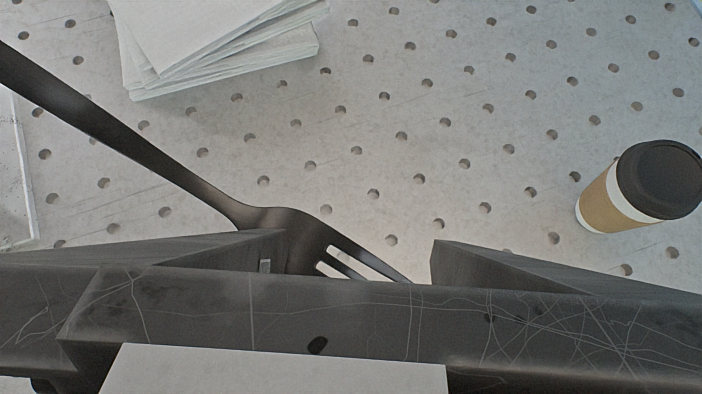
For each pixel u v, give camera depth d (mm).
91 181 460
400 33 519
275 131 480
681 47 516
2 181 446
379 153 473
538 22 525
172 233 445
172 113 485
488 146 477
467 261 96
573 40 518
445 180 465
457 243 122
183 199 455
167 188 459
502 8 531
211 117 484
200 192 143
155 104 488
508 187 463
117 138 150
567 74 504
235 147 473
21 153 457
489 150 475
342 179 464
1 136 461
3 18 519
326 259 144
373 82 499
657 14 530
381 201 457
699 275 438
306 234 147
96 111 154
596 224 423
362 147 475
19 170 450
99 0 528
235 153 471
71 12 522
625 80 503
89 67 501
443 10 529
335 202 456
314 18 480
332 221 450
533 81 501
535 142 479
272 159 470
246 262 88
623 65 509
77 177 461
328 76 501
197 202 455
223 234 99
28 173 458
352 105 490
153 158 146
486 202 458
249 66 491
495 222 451
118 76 498
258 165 468
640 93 498
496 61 509
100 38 512
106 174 463
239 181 462
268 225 148
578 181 472
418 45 514
